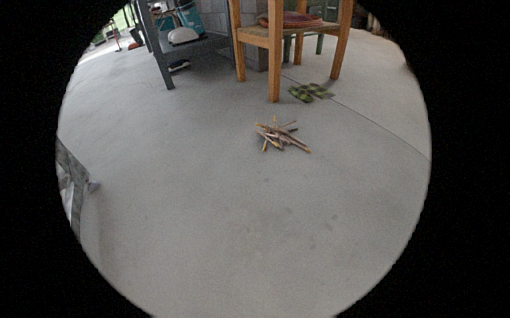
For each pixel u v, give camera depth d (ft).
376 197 1.377
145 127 2.488
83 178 1.490
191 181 1.699
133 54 7.064
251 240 1.255
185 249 1.240
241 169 1.751
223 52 4.671
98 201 1.600
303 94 2.658
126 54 7.460
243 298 0.987
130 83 4.066
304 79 3.168
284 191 1.527
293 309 0.910
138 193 1.644
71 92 4.798
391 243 1.085
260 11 2.759
